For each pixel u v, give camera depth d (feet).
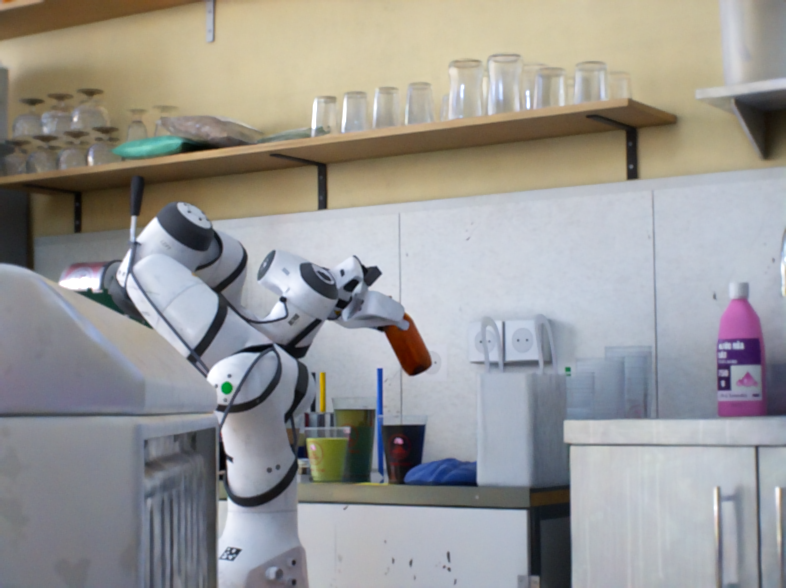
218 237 9.049
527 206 10.890
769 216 9.921
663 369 10.263
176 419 3.849
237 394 7.822
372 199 11.664
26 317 3.094
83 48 13.410
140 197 11.969
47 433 3.034
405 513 8.850
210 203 12.531
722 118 10.173
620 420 7.922
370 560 8.964
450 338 11.177
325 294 9.653
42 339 3.092
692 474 7.735
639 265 10.398
